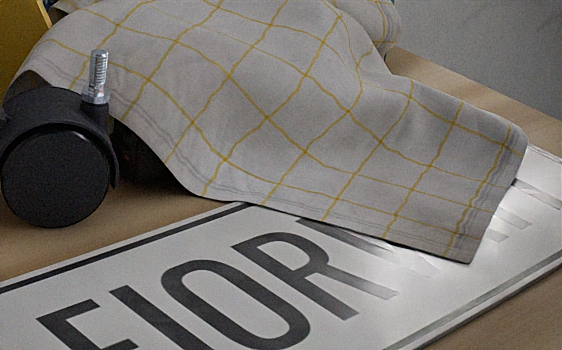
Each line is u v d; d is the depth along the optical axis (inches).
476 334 19.07
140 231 21.41
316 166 23.94
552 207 23.23
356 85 24.21
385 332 18.79
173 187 23.06
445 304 19.67
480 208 22.88
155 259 20.34
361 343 18.46
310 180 23.39
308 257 20.81
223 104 22.91
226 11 25.00
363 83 24.59
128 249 20.57
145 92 22.03
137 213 22.00
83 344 17.87
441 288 20.14
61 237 20.97
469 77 50.39
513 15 51.08
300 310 19.23
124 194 22.63
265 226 21.71
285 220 21.97
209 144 22.95
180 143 22.38
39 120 20.43
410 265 20.79
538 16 52.65
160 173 23.01
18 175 20.58
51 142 20.45
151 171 22.88
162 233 21.17
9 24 24.58
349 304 19.49
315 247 21.14
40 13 23.57
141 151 22.56
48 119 20.44
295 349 18.20
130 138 22.72
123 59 22.43
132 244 20.74
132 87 22.02
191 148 22.62
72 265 19.93
